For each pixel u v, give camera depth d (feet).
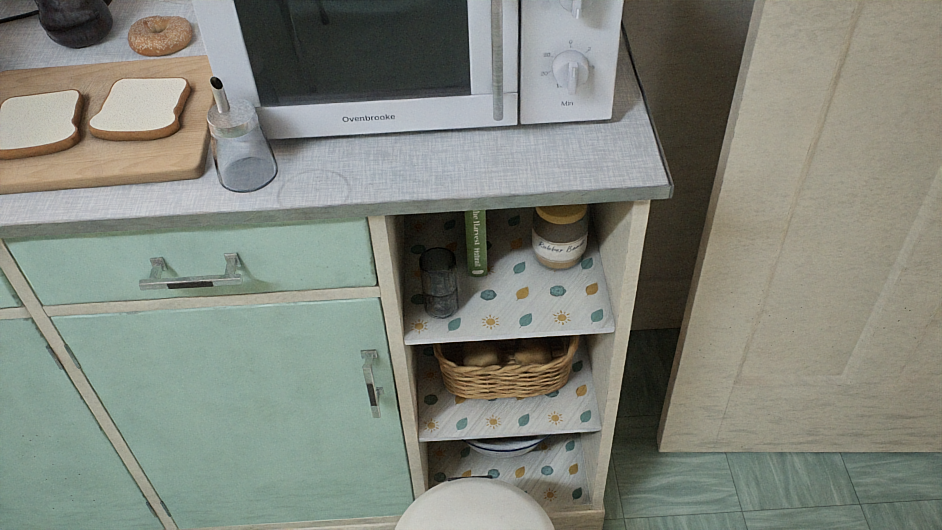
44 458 4.483
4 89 3.713
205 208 3.239
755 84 3.629
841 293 4.638
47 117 3.493
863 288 4.605
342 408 4.281
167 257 3.444
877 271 4.507
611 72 3.273
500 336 3.950
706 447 5.716
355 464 4.673
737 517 5.466
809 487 5.589
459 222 4.426
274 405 4.234
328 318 3.775
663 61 4.864
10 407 4.142
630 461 5.764
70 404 4.148
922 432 5.530
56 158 3.380
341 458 4.621
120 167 3.328
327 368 4.037
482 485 4.322
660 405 6.056
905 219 4.232
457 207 3.254
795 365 5.112
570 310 4.001
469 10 3.055
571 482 5.238
